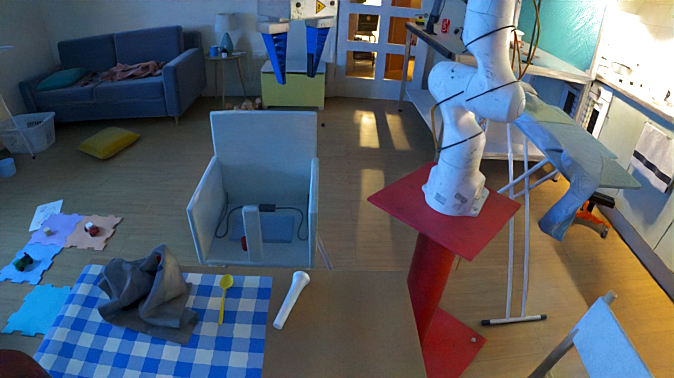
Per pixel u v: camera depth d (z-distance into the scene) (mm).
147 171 2452
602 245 2031
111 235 1867
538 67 2091
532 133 1194
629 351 529
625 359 534
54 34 3140
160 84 2822
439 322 1543
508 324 1547
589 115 2349
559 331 1502
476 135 869
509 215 993
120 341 588
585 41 2173
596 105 2296
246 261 1056
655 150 1686
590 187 948
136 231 1923
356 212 2192
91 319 614
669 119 1616
